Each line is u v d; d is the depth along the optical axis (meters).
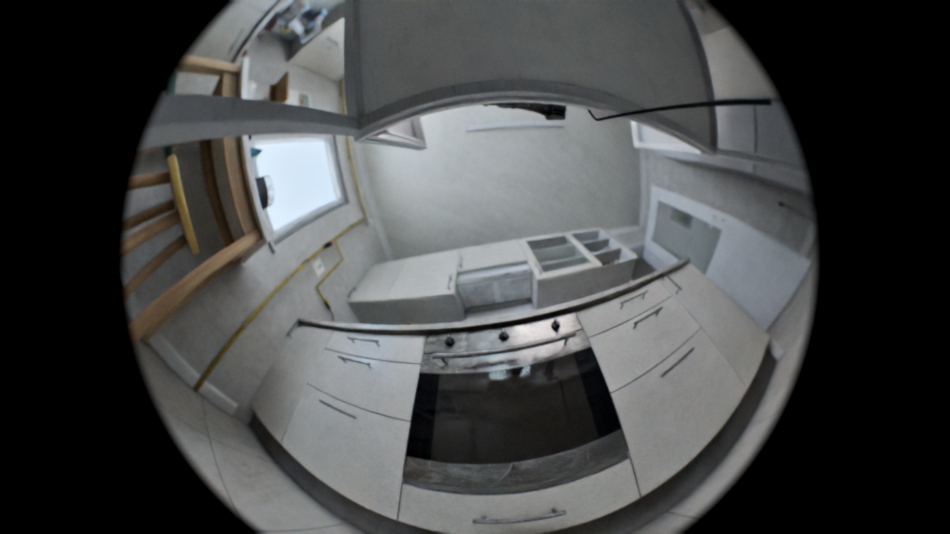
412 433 0.312
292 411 0.261
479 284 1.453
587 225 2.226
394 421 0.349
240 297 0.368
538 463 0.188
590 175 1.885
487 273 1.525
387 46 0.178
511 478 0.166
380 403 0.407
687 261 0.519
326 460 0.147
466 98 0.269
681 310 0.355
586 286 1.303
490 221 2.262
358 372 0.523
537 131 1.690
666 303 0.433
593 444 0.179
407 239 2.389
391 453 0.241
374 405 0.396
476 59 0.220
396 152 1.840
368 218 2.010
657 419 0.129
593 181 1.919
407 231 2.336
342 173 1.515
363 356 0.601
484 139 1.784
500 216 2.228
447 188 2.075
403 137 0.542
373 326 0.728
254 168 0.449
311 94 0.713
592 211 2.123
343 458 0.179
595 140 1.630
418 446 0.272
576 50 0.166
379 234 2.292
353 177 1.728
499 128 1.708
